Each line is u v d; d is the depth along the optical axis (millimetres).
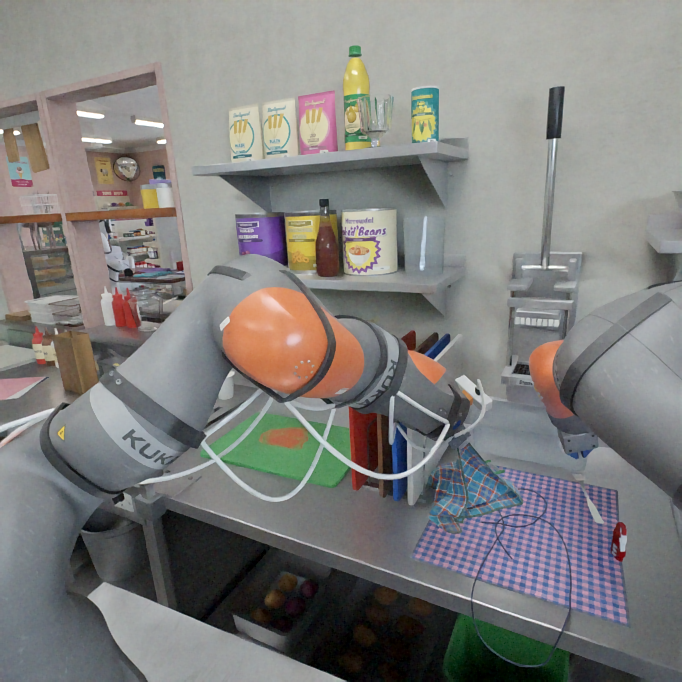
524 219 1267
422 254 1419
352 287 1229
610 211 1172
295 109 1354
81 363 1870
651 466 422
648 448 417
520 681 1298
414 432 1039
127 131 9010
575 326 505
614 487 1138
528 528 1012
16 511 519
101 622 654
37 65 1966
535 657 1261
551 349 842
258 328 514
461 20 1206
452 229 1363
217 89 1597
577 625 782
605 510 1057
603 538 972
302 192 1556
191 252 1858
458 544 976
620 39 1071
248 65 1519
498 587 865
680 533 978
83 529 1848
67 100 2038
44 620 534
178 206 1809
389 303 1521
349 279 1248
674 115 1064
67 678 582
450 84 1260
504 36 1173
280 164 1227
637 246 1166
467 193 1317
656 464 415
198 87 1630
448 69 1252
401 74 1310
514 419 1413
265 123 1378
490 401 947
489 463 1254
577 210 1204
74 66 1871
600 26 1081
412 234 1422
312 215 1322
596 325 484
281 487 1204
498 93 1213
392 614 1591
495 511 1072
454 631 1218
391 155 1086
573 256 1218
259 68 1504
